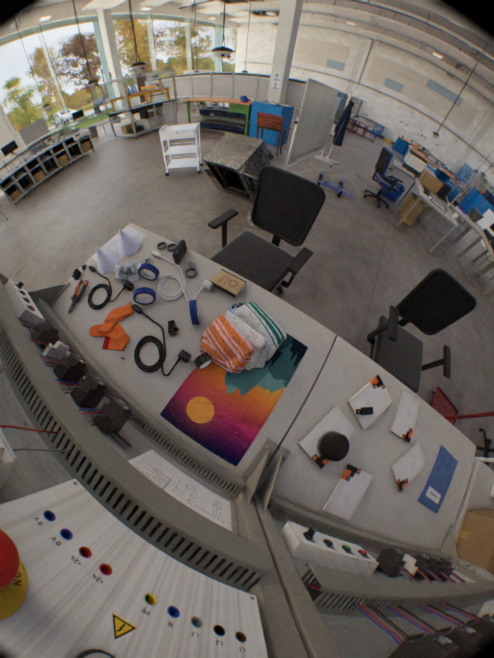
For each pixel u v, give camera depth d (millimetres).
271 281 1209
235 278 834
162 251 913
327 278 1865
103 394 456
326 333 808
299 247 1992
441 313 906
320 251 2002
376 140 6460
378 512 538
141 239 942
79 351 607
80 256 1816
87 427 254
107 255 814
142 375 698
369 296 1840
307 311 1707
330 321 1690
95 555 81
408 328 1749
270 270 1240
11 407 181
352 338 1647
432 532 462
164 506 206
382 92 4795
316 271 1885
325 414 690
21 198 2574
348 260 2000
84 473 208
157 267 875
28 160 2068
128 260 886
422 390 1507
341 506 545
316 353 773
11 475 104
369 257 2071
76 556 68
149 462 400
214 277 829
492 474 539
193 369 721
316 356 769
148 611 56
